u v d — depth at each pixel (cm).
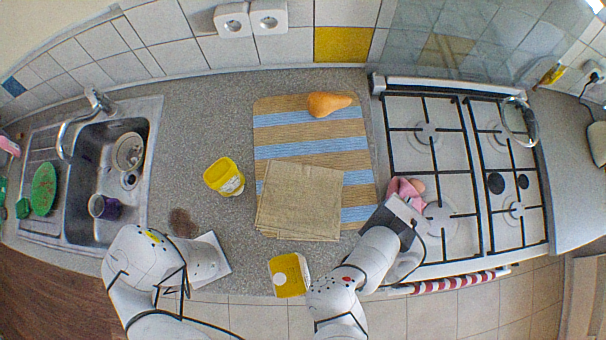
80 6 14.8
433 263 64.0
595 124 68.3
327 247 65.1
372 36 66.6
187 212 67.0
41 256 61.4
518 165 74.7
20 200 63.5
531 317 135.8
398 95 77.1
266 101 74.9
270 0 53.2
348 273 39.4
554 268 144.3
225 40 65.3
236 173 58.2
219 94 76.0
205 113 74.4
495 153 75.7
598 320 81.8
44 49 49.0
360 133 72.4
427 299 143.4
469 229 69.6
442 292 144.3
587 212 66.1
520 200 67.7
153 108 74.9
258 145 71.4
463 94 81.0
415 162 74.7
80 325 131.8
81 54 57.1
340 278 38.0
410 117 78.4
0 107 60.5
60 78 63.7
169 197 68.0
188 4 51.5
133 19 51.6
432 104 79.7
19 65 49.1
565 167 70.7
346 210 67.1
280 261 45.8
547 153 71.9
